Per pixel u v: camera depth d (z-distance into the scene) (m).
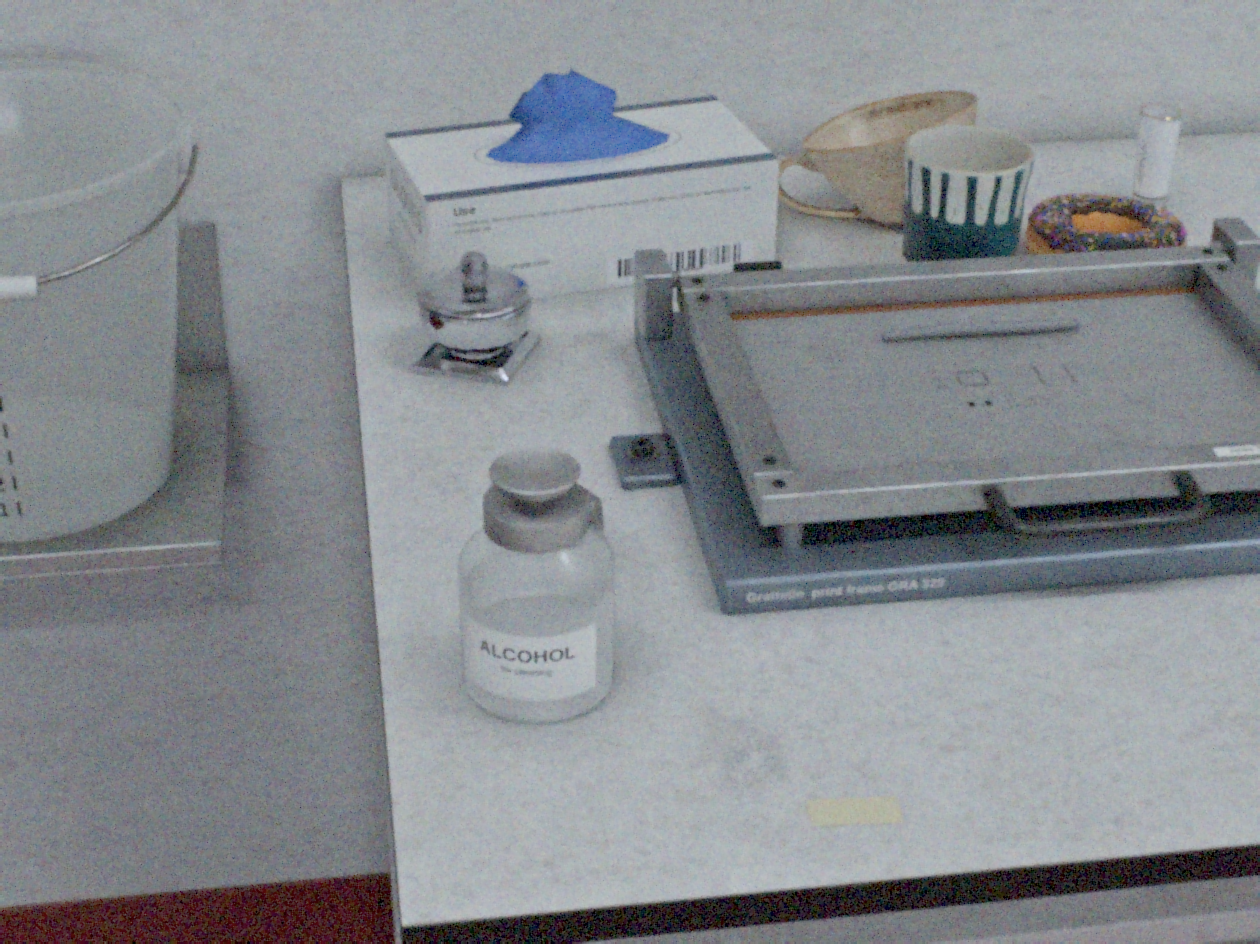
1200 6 1.579
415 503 1.162
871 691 1.020
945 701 1.013
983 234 1.326
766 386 1.201
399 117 1.532
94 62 1.479
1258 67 1.611
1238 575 1.107
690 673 1.031
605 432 1.230
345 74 1.510
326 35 1.494
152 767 1.784
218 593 1.709
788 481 1.079
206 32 1.480
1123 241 1.339
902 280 1.283
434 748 0.980
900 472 1.087
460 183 1.345
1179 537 1.101
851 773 0.967
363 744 1.804
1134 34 1.583
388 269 1.413
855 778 0.964
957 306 1.289
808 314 1.278
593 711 1.005
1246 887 1.067
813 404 1.184
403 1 1.490
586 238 1.366
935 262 1.300
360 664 1.763
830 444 1.147
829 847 0.923
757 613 1.075
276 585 1.713
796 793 0.954
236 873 1.853
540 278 1.369
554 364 1.301
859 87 1.572
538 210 1.346
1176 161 1.581
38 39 1.466
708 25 1.531
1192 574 1.102
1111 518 1.059
